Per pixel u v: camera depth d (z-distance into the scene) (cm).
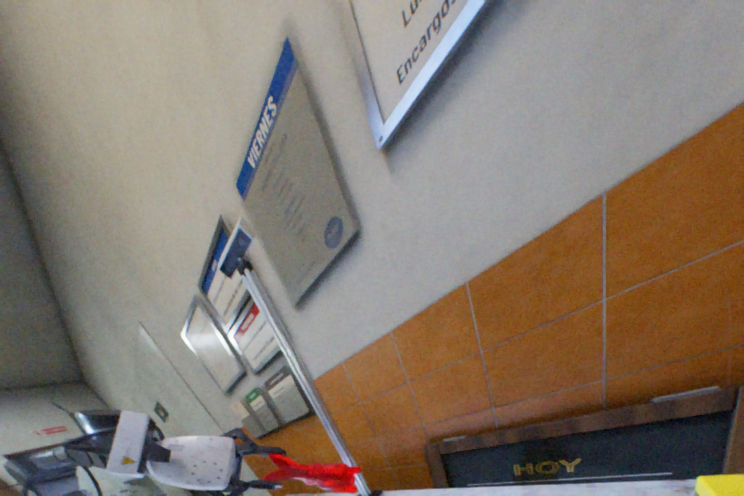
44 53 56.8
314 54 34.5
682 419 33.8
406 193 37.9
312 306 58.6
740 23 20.6
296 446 100.9
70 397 249.7
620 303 32.7
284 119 39.7
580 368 38.7
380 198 39.9
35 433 231.9
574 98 26.3
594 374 38.3
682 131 24.4
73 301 139.7
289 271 55.1
